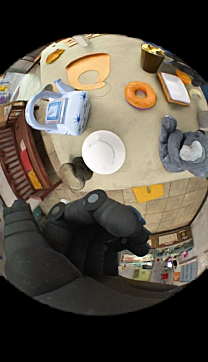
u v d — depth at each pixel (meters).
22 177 1.201
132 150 0.259
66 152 0.340
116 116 0.221
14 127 0.862
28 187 1.311
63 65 0.107
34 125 0.113
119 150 0.187
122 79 0.140
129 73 0.115
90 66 0.117
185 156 0.084
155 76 0.087
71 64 0.107
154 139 0.217
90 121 0.251
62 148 0.336
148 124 0.201
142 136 0.227
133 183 0.315
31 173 1.118
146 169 0.273
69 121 0.168
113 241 0.079
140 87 0.126
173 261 0.724
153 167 0.260
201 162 0.066
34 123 0.110
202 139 0.057
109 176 0.333
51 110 0.136
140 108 0.184
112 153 0.186
